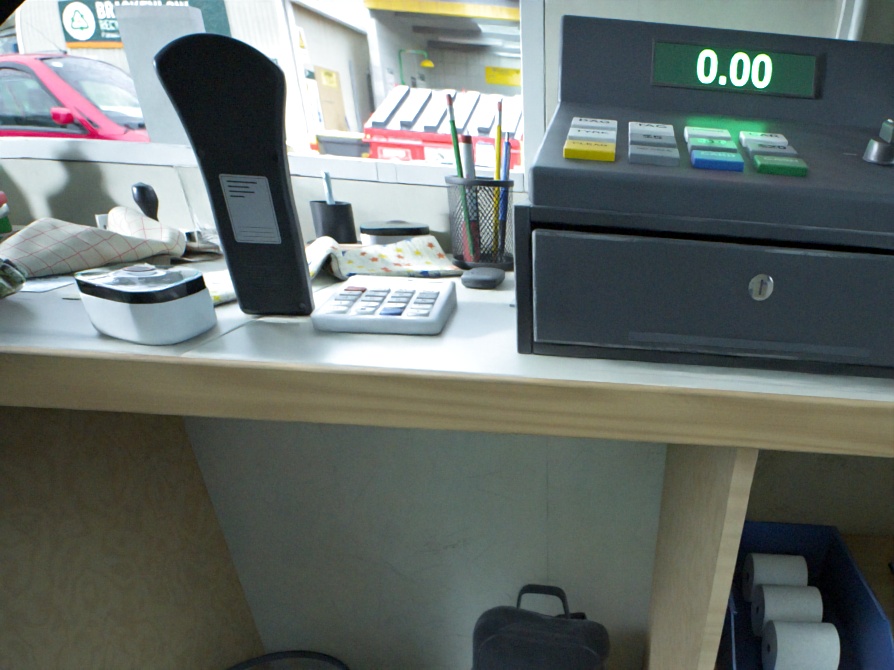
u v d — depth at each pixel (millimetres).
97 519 860
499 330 536
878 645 791
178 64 428
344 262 708
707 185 419
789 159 450
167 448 990
